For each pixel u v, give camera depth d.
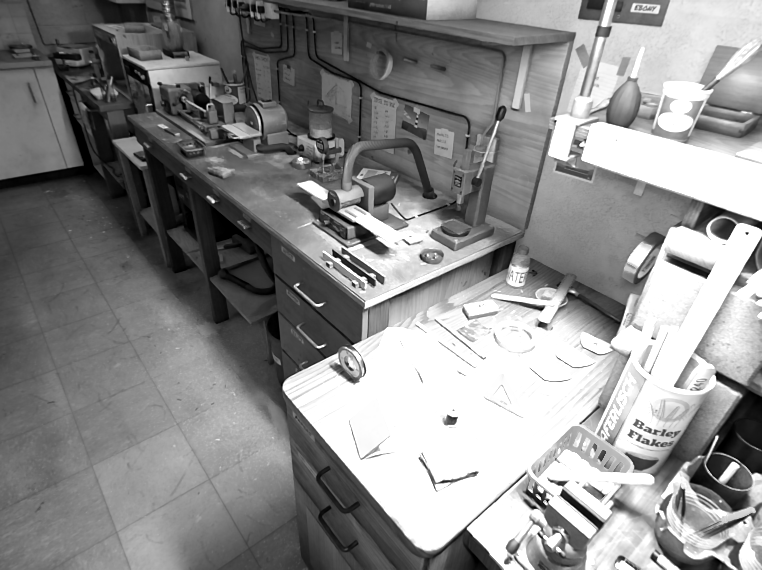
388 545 0.841
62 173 3.745
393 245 1.335
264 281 2.213
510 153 1.388
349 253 1.243
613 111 0.829
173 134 2.025
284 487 1.662
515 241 1.486
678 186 0.730
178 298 2.533
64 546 1.465
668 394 0.734
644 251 0.872
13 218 3.179
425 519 0.767
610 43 1.108
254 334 2.324
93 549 1.461
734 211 0.687
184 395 1.984
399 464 0.848
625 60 1.094
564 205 1.340
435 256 1.283
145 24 2.966
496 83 1.347
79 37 3.785
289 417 1.039
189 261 2.842
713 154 0.696
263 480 1.680
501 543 0.747
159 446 1.775
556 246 1.405
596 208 1.269
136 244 2.976
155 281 2.654
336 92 1.936
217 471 1.701
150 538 1.497
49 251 2.860
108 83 2.642
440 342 1.122
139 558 1.446
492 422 0.937
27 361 2.102
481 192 1.321
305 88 2.101
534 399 0.992
